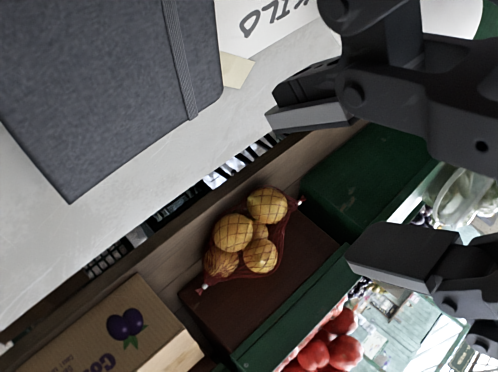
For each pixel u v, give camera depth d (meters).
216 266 0.617
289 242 0.781
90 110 0.124
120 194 0.185
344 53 0.083
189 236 0.583
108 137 0.139
